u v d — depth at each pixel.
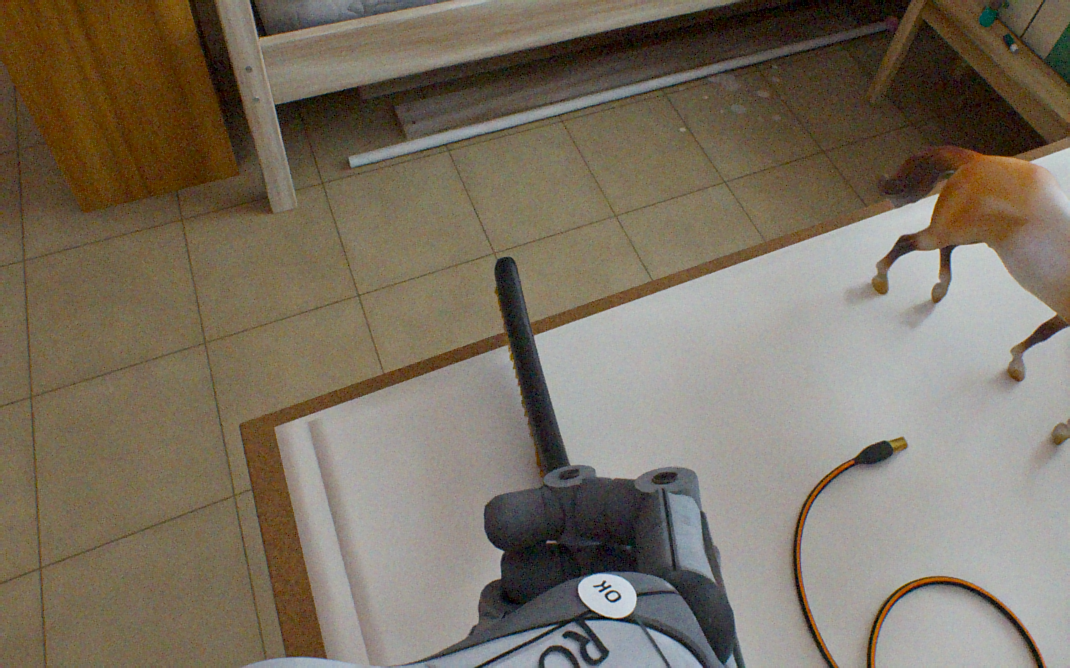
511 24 1.520
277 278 1.507
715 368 0.512
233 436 1.319
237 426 1.330
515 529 0.197
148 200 1.581
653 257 1.631
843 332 0.539
